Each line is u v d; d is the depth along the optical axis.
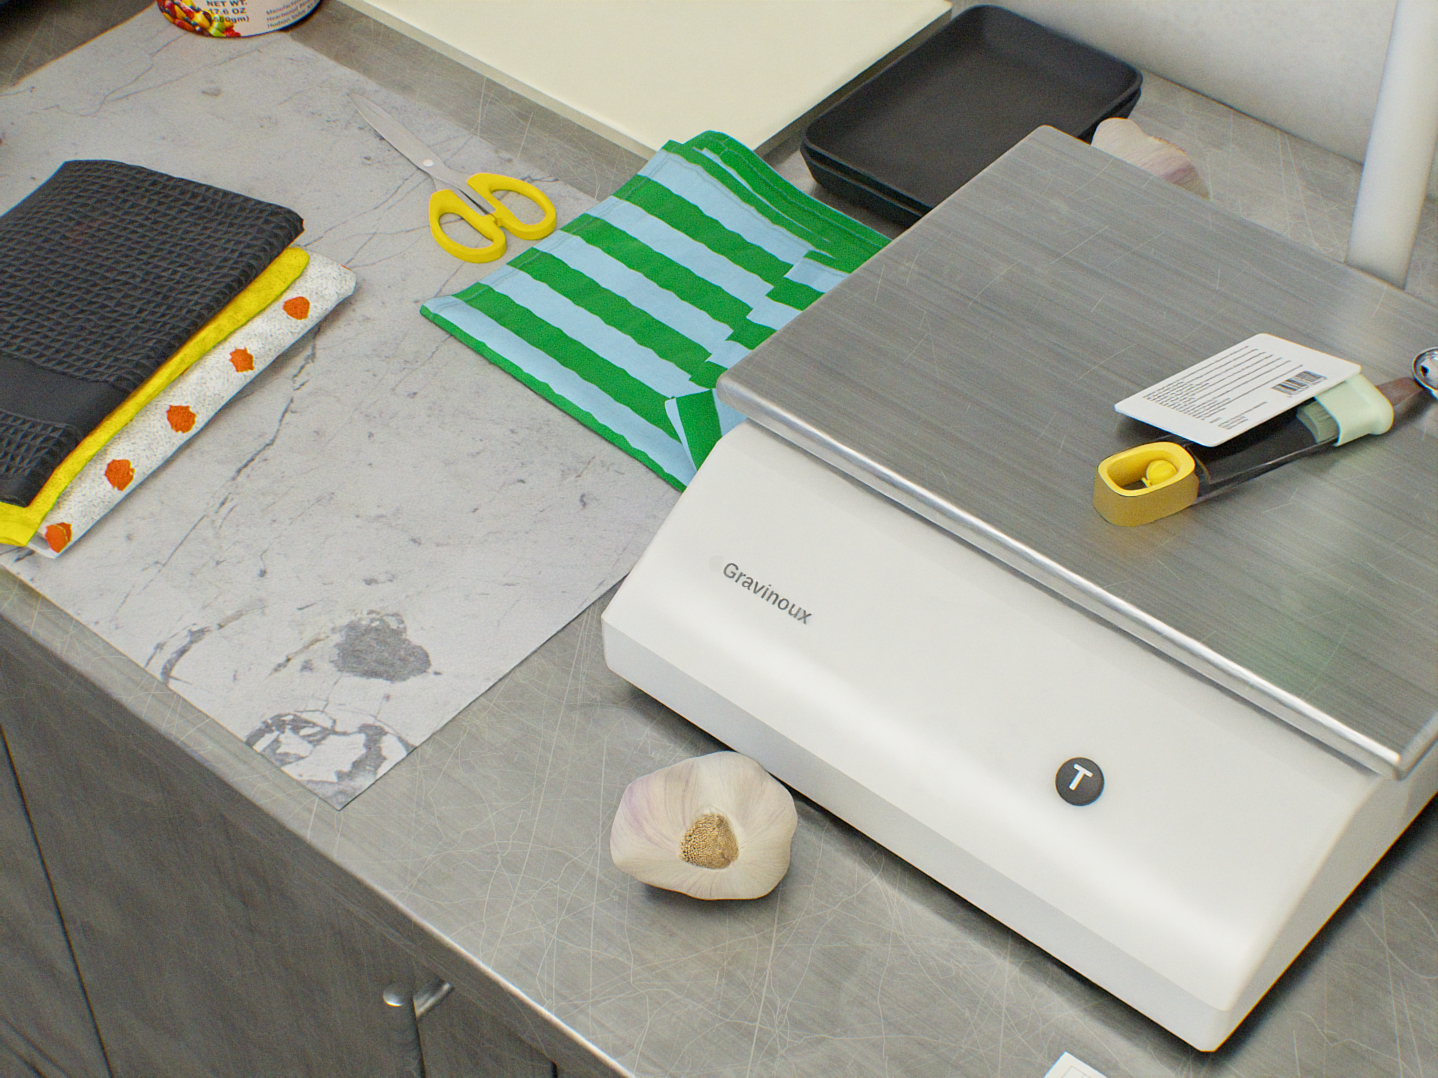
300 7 1.417
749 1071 0.943
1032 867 0.952
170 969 1.361
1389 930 0.983
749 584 1.029
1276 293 1.086
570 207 1.302
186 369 1.185
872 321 1.077
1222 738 0.943
